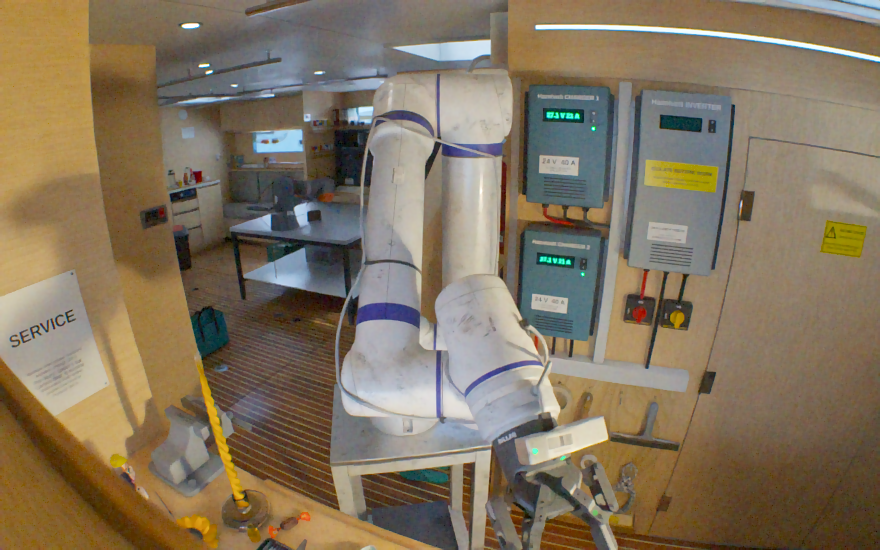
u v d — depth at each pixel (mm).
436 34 1791
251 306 3832
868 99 855
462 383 489
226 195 6252
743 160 1064
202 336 2895
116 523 141
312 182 3670
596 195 1172
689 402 1325
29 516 138
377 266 664
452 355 513
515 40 1212
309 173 5058
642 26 1059
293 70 2817
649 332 1317
